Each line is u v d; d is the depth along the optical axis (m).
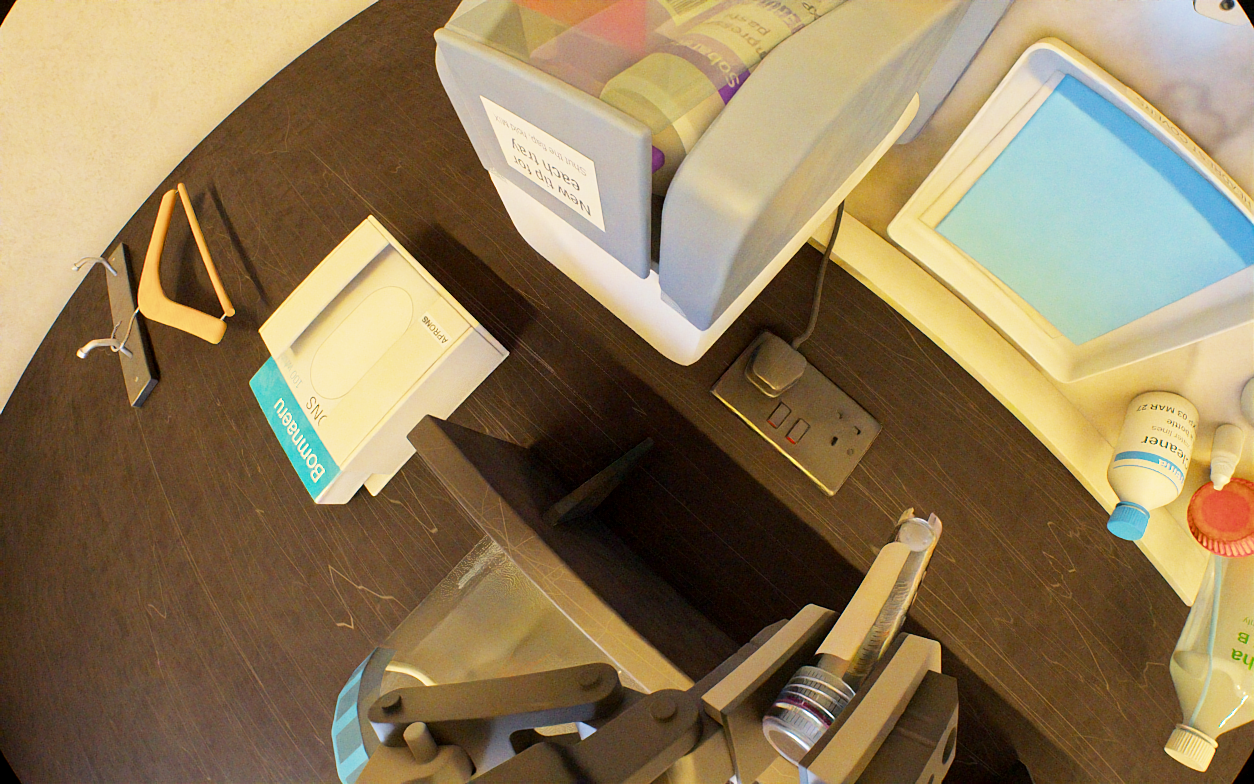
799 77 0.083
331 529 0.343
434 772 0.058
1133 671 0.237
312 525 0.345
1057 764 0.225
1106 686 0.238
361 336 0.334
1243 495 0.165
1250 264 0.120
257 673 0.305
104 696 0.294
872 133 0.139
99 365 0.438
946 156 0.234
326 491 0.302
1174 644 0.234
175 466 0.375
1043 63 0.156
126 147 0.460
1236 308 0.134
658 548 0.321
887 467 0.323
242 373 0.400
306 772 0.275
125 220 0.530
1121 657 0.243
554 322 0.382
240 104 0.585
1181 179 0.132
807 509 0.320
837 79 0.081
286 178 0.488
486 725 0.065
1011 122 0.197
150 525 0.356
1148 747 0.208
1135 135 0.140
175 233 0.494
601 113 0.084
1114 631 0.252
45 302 0.462
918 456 0.323
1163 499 0.192
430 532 0.337
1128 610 0.255
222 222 0.482
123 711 0.289
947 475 0.315
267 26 0.523
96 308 0.478
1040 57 0.155
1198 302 0.160
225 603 0.326
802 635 0.070
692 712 0.058
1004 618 0.275
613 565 0.228
